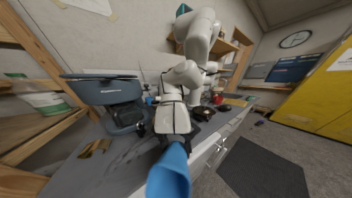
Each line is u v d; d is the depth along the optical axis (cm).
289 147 88.4
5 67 29.0
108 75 18.5
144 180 15.6
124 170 17.3
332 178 61.3
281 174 64.0
